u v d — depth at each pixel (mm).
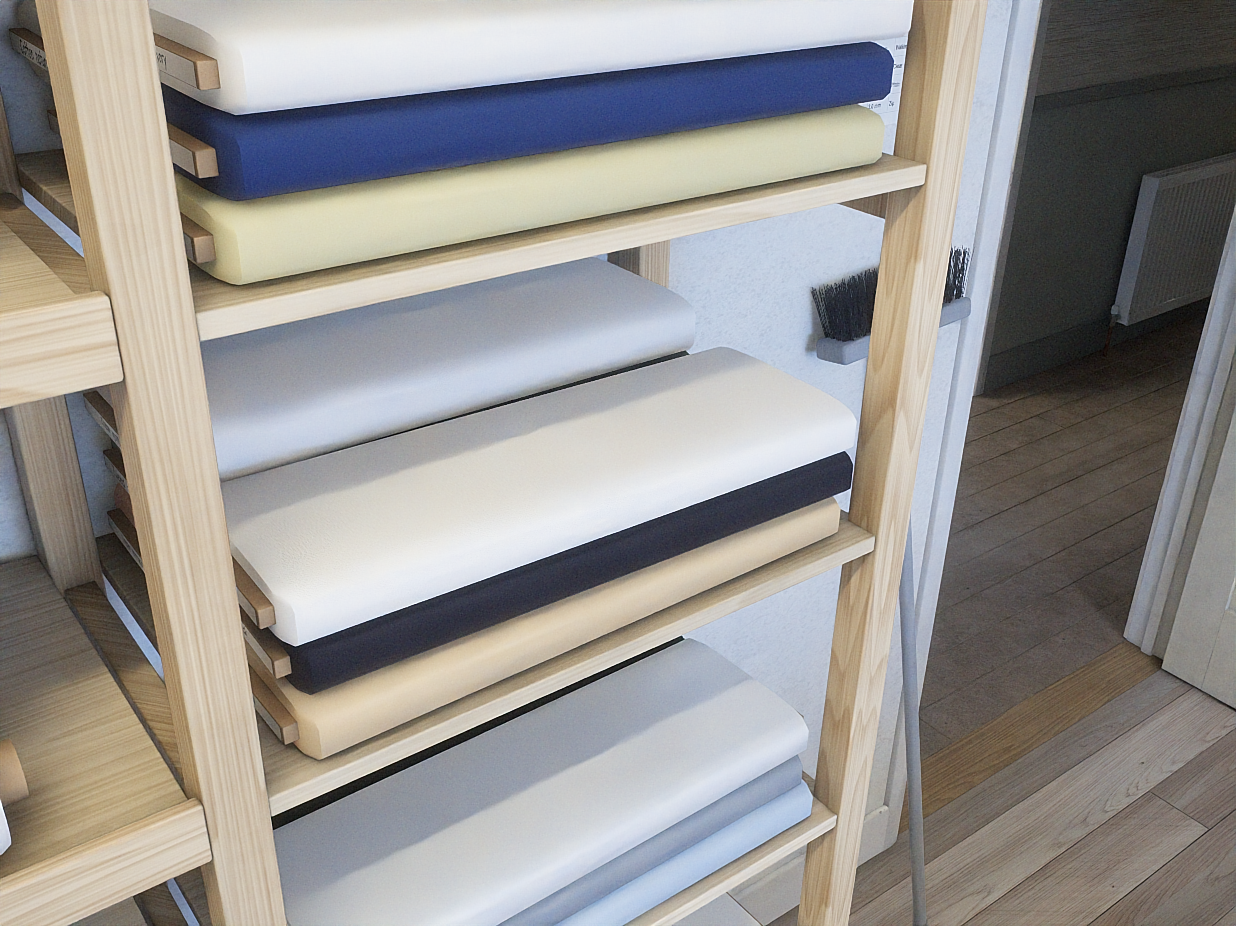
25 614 1079
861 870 2442
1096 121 4263
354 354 1134
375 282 774
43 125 1043
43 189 935
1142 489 3857
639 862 1223
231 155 707
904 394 1155
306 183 736
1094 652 3097
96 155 641
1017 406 4381
